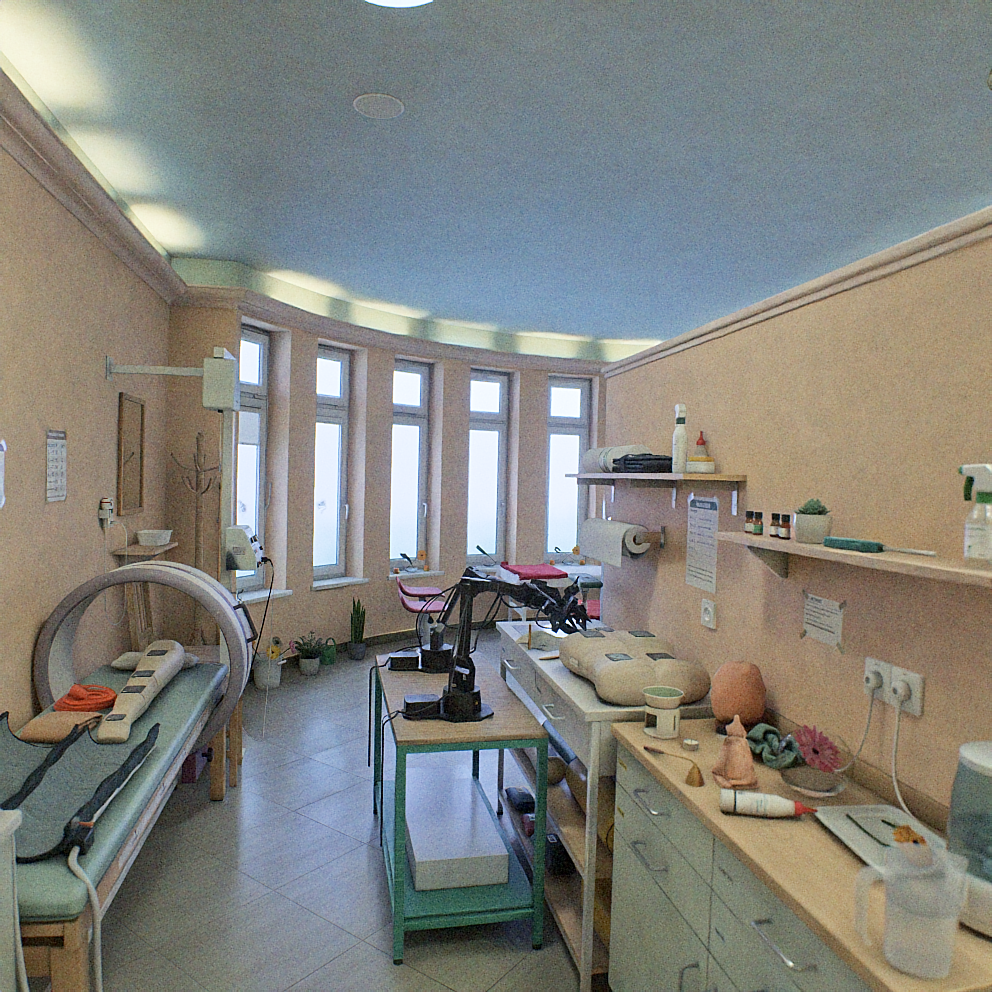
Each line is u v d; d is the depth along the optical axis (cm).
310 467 580.3
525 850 272.5
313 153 325.3
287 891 258.3
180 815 313.3
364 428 632.0
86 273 333.8
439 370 696.7
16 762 205.1
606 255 467.0
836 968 106.0
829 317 175.2
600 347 767.2
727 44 234.0
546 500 772.9
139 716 251.5
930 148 300.3
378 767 320.7
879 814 142.5
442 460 694.3
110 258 366.4
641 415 290.6
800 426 186.4
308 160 332.8
